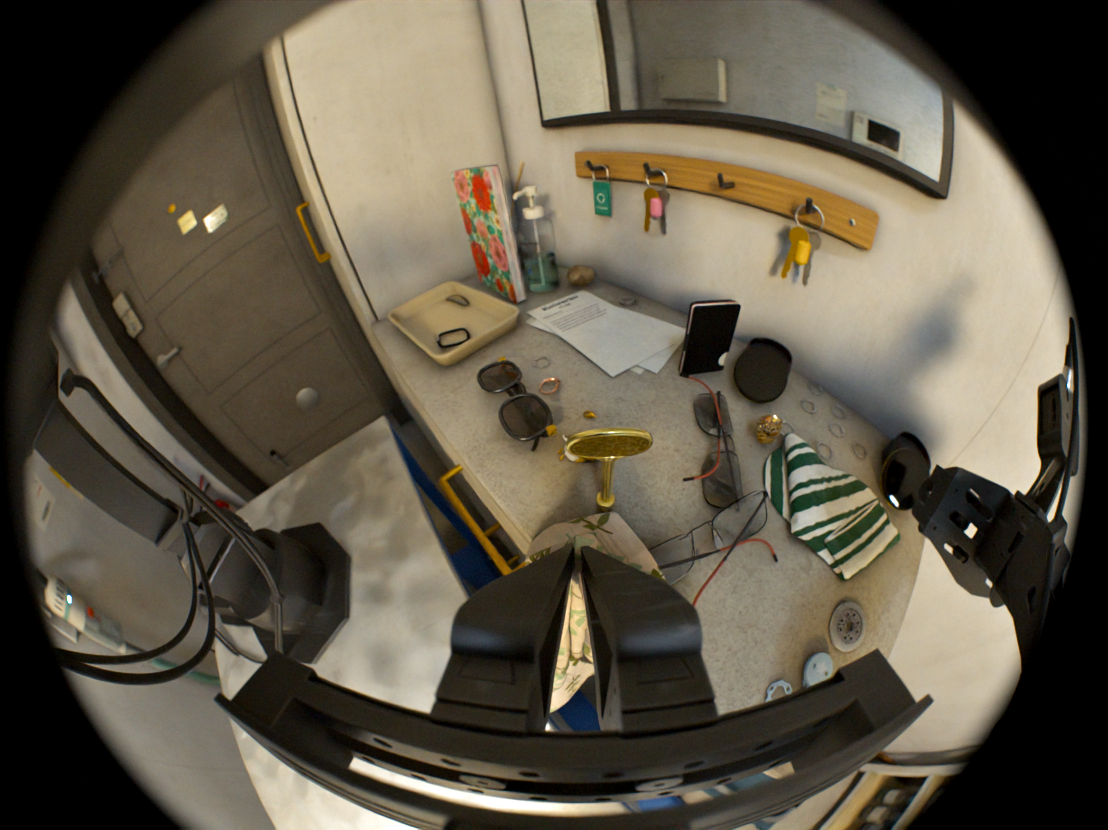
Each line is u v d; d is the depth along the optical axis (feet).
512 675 0.177
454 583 1.072
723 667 0.498
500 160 1.568
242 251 2.589
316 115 0.809
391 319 1.526
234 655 0.802
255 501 1.415
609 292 1.554
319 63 0.602
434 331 1.503
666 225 1.072
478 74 1.102
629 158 1.010
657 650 0.180
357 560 1.156
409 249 1.601
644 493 0.816
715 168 0.786
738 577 0.625
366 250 1.444
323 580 1.068
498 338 1.383
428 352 1.245
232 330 3.014
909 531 0.532
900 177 0.319
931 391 0.542
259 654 0.834
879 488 0.656
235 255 2.544
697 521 0.739
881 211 0.445
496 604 0.226
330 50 0.576
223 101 1.083
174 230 1.675
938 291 0.396
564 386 1.124
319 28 0.430
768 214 0.784
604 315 1.386
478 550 3.012
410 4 0.563
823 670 0.397
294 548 1.000
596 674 0.268
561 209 1.565
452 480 4.475
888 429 0.755
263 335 3.399
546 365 1.202
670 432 0.934
